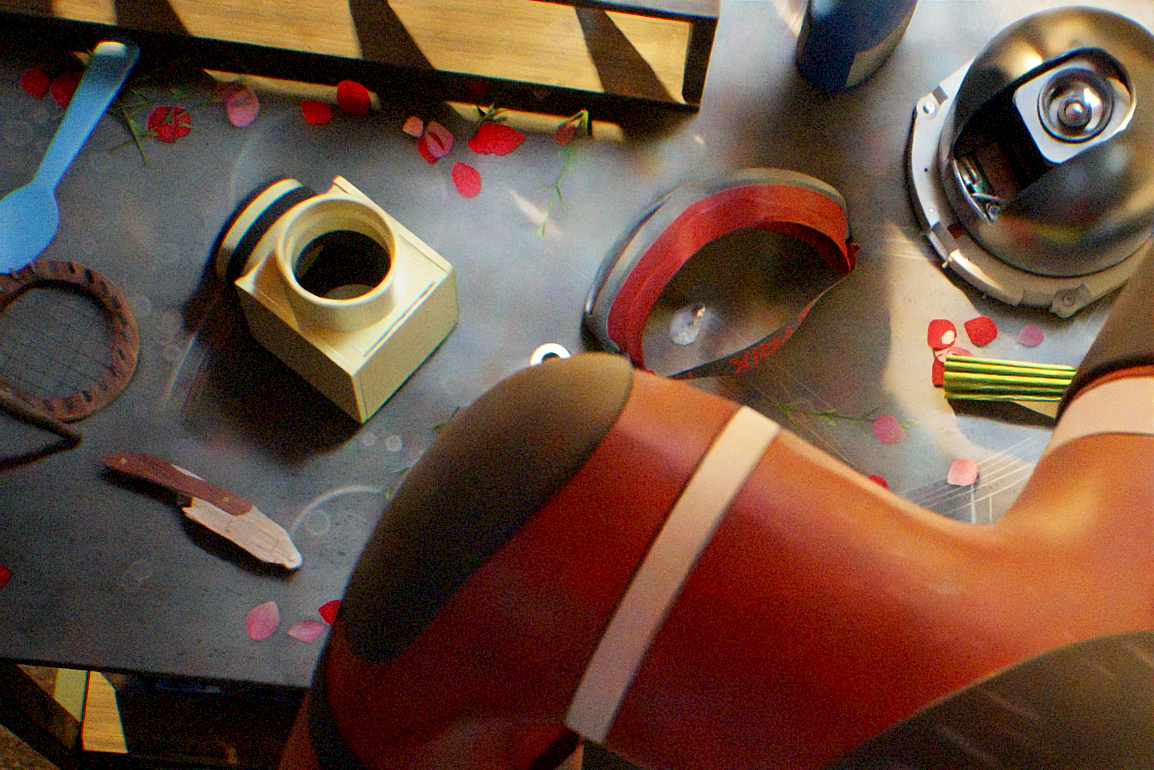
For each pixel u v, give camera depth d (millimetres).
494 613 683
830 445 1462
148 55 1426
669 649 671
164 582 1385
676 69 1467
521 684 694
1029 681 675
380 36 1439
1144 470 741
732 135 1480
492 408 684
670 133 1473
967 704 670
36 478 1381
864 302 1479
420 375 1426
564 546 669
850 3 1396
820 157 1487
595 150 1464
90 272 1381
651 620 669
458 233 1442
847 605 673
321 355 1337
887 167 1494
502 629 684
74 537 1380
